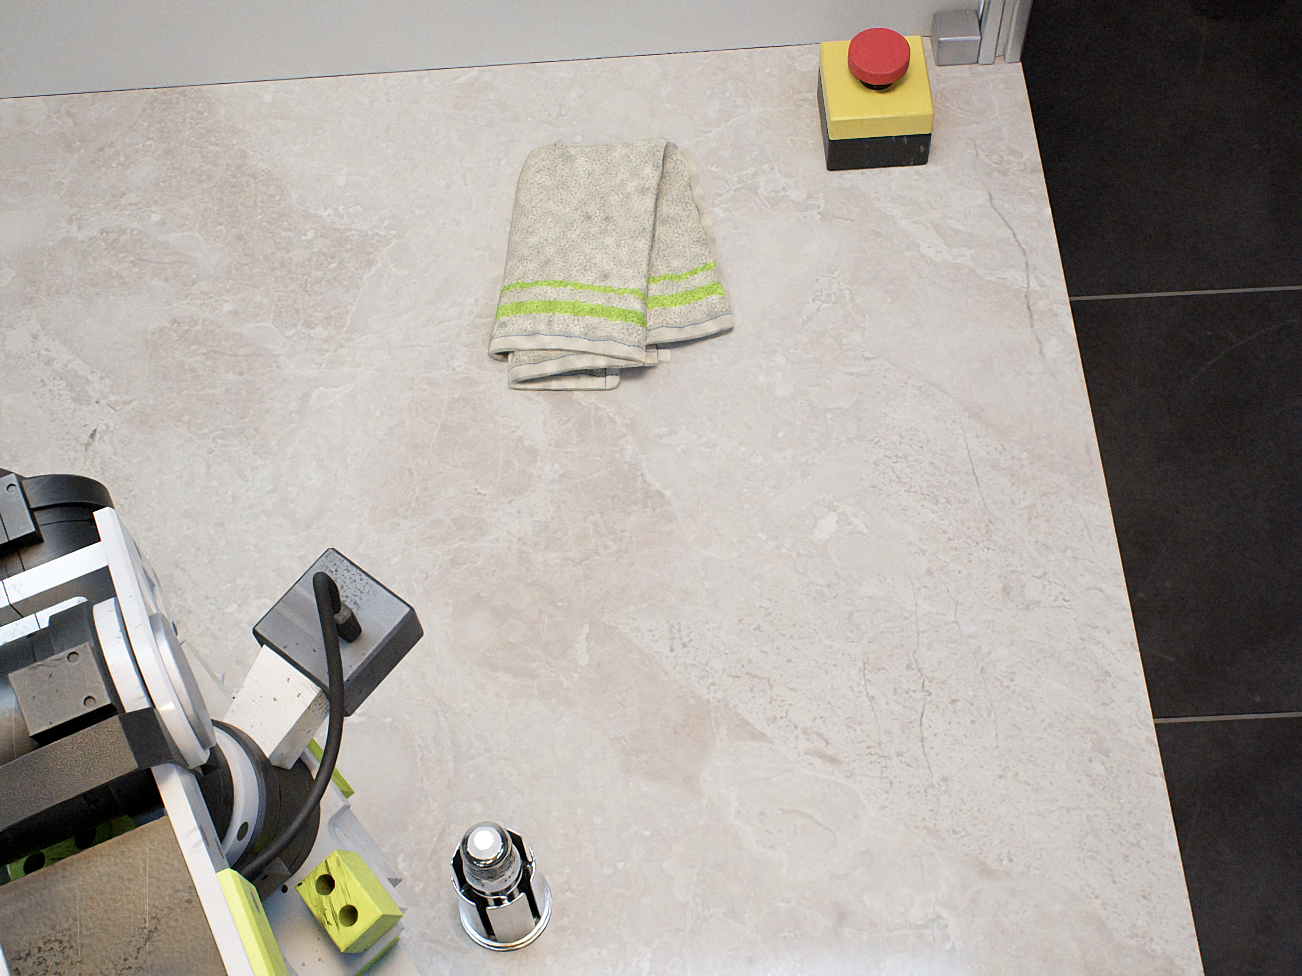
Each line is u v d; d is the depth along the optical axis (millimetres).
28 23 1276
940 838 1051
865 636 1112
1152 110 2219
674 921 1033
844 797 1064
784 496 1160
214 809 617
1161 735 1840
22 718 503
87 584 577
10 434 1201
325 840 690
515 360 1197
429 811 1069
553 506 1162
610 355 1181
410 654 1117
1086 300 2092
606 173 1242
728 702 1095
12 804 488
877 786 1067
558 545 1149
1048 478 1160
